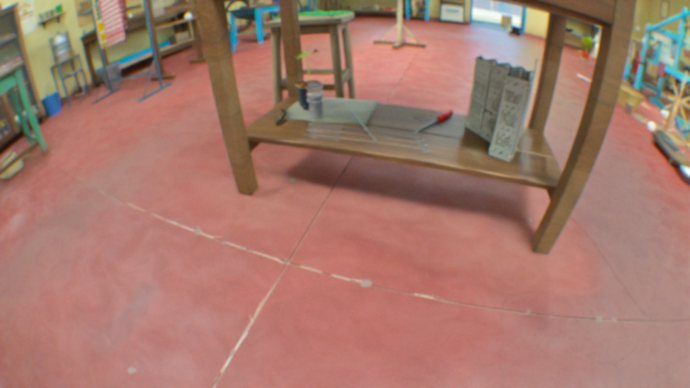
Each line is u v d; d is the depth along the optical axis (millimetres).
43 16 1857
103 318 560
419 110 1003
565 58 3557
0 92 939
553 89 792
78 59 2709
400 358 528
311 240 806
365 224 849
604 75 400
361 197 947
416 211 884
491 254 729
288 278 704
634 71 4323
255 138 884
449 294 645
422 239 792
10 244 724
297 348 554
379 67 2230
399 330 581
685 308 415
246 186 944
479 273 684
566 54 3996
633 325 456
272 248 785
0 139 1646
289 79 1123
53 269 663
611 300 538
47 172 1225
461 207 888
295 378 499
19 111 1385
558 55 720
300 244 795
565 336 498
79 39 2606
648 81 2336
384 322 600
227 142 855
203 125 1478
